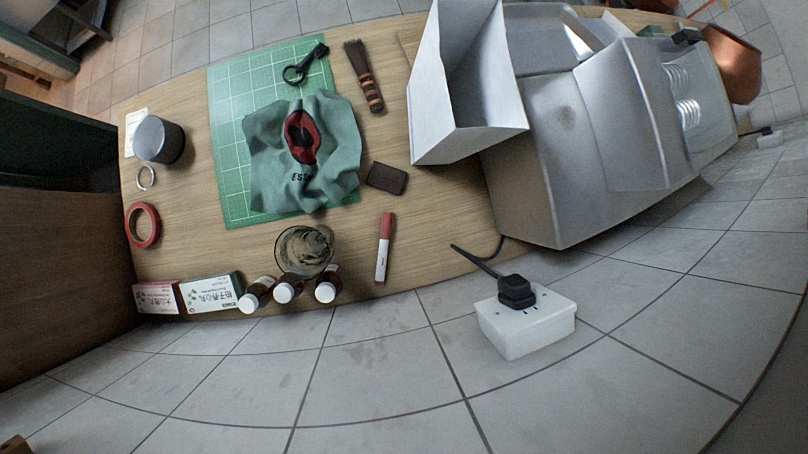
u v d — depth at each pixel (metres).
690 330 0.110
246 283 0.470
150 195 0.489
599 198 0.289
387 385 0.216
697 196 0.339
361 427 0.162
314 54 0.507
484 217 0.484
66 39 1.278
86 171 1.308
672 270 0.201
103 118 1.392
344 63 0.518
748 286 0.089
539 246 0.477
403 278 0.472
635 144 0.231
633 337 0.150
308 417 0.181
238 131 0.500
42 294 0.232
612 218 0.285
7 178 0.749
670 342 0.116
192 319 0.459
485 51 0.299
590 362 0.153
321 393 0.217
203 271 0.471
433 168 0.494
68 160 1.064
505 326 0.217
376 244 0.479
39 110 0.590
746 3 0.352
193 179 0.493
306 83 0.510
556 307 0.214
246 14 1.459
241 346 0.341
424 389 0.198
